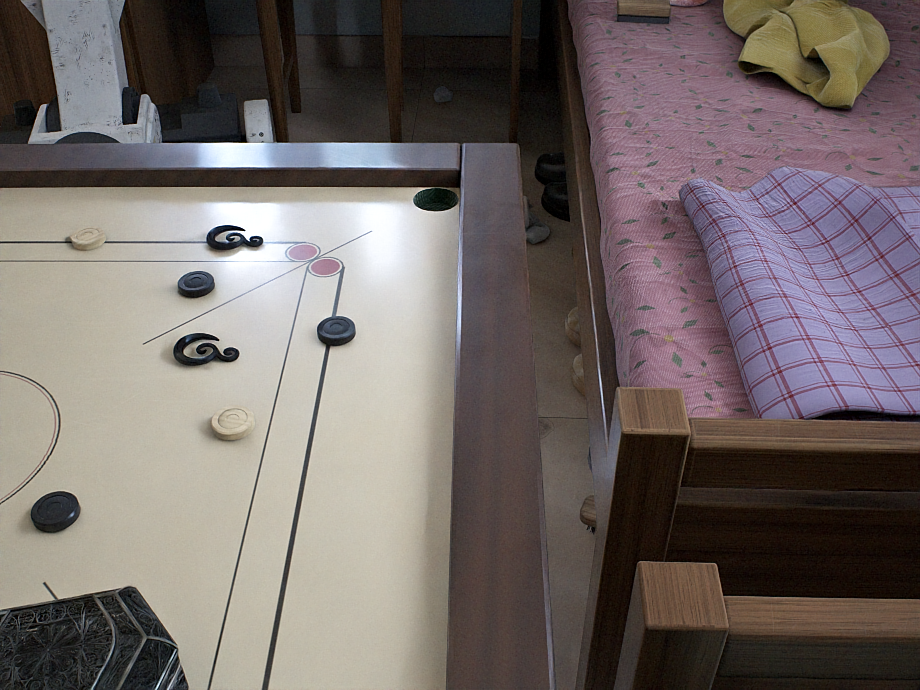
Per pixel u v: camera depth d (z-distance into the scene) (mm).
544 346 1671
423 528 635
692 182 1126
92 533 631
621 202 1195
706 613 630
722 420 800
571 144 1528
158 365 763
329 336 778
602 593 890
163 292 839
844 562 876
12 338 790
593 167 1349
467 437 672
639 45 1564
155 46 2137
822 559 874
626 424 768
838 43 1399
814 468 792
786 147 1293
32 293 838
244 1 2496
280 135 2134
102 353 775
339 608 587
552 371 1620
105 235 903
